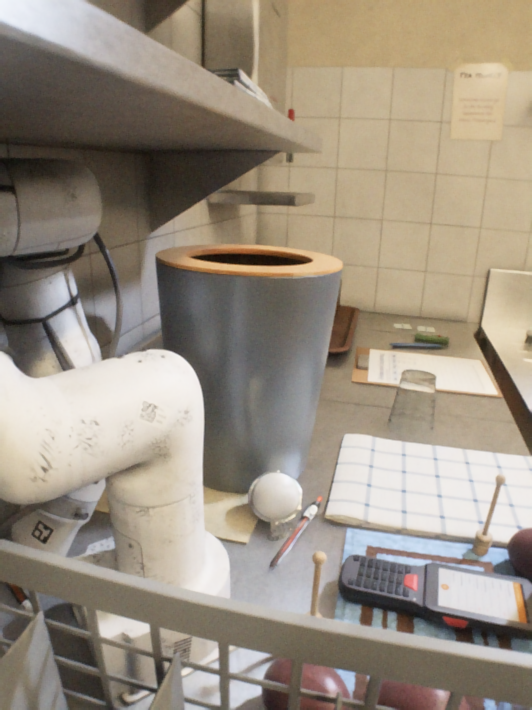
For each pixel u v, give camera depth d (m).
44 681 0.290
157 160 0.827
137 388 0.328
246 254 0.772
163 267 0.584
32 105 0.281
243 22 0.938
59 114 0.326
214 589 0.409
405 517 0.610
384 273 1.535
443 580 0.475
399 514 0.616
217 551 0.454
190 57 0.933
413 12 1.261
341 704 0.257
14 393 0.279
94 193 0.401
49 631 0.438
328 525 0.606
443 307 1.525
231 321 0.558
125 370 0.334
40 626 0.283
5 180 0.347
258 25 0.940
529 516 0.612
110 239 0.749
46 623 0.298
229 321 0.558
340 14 1.306
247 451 0.630
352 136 1.417
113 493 0.367
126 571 0.394
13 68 0.184
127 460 0.327
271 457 0.644
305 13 1.326
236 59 0.967
